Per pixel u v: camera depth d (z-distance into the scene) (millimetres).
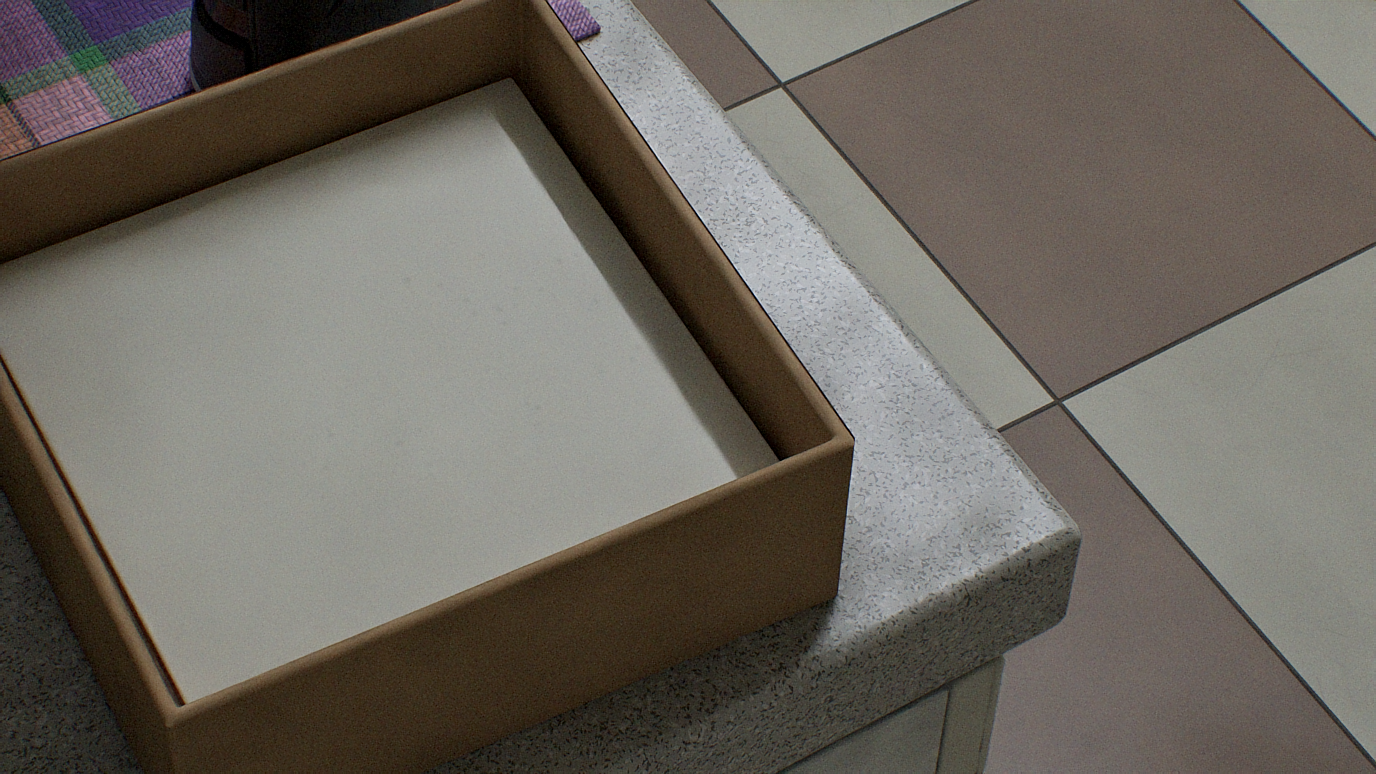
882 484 798
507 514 748
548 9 813
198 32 842
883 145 2094
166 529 743
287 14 819
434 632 702
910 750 821
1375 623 1869
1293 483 1931
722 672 762
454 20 813
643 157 783
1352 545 1903
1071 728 1820
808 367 820
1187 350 1993
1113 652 1853
